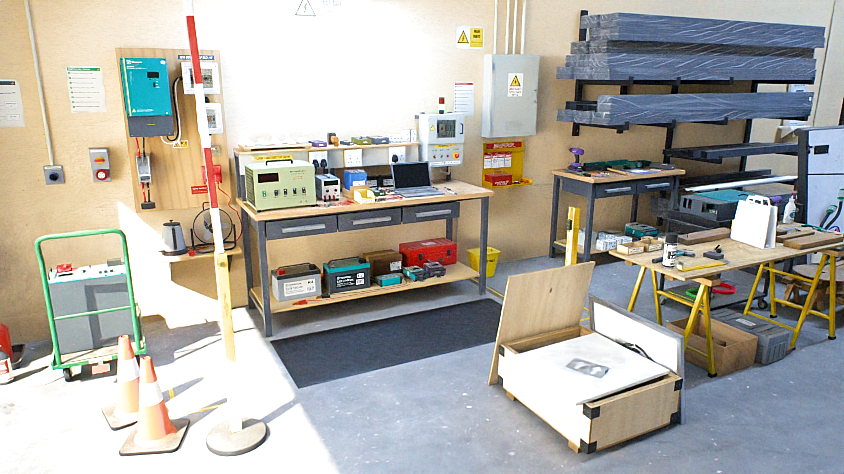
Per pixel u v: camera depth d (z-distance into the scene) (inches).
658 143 255.17
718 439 119.44
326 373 144.66
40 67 147.86
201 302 180.32
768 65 236.50
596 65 206.22
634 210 252.06
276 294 172.36
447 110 203.85
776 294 198.65
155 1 155.98
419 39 192.90
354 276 179.61
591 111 211.79
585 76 209.82
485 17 202.14
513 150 220.30
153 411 115.01
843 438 119.98
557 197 230.50
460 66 202.15
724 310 164.53
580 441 112.78
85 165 157.45
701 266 131.81
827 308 186.93
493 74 202.48
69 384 139.17
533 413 128.25
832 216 210.91
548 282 132.94
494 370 137.87
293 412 128.17
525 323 135.54
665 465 111.41
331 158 179.05
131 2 153.54
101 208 161.64
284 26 172.49
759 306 186.32
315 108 182.43
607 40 198.03
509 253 231.45
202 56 162.51
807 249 145.96
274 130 172.81
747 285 207.01
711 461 112.63
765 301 184.69
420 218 178.10
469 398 134.05
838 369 148.15
